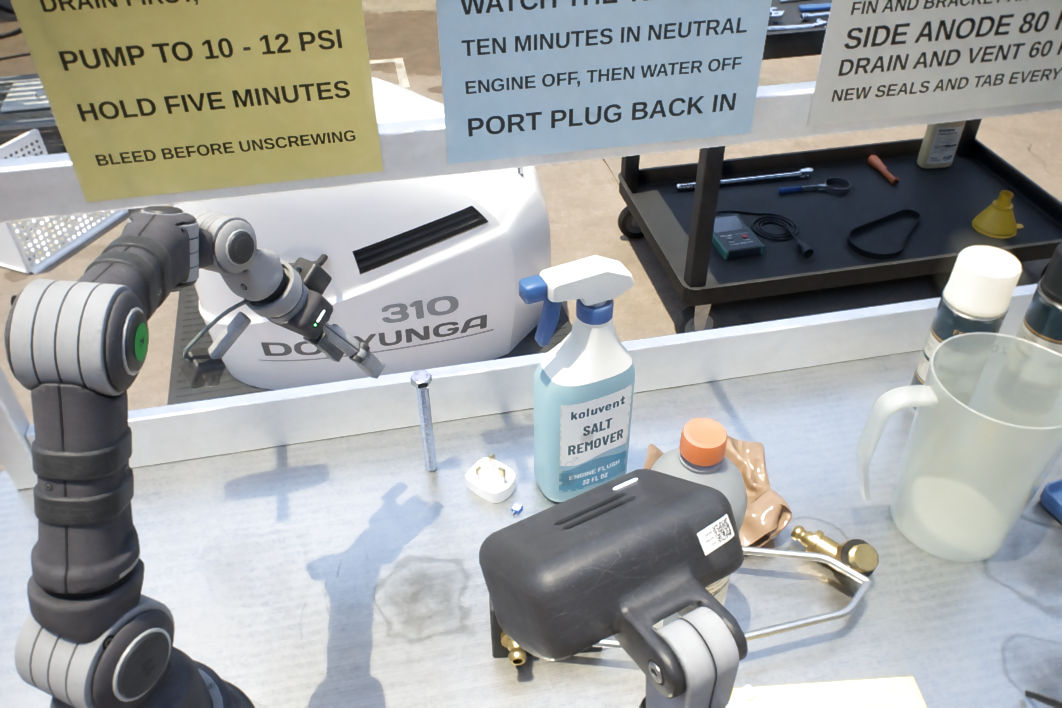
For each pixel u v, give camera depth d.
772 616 0.829
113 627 0.496
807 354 1.090
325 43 0.731
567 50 0.778
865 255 2.443
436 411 1.022
